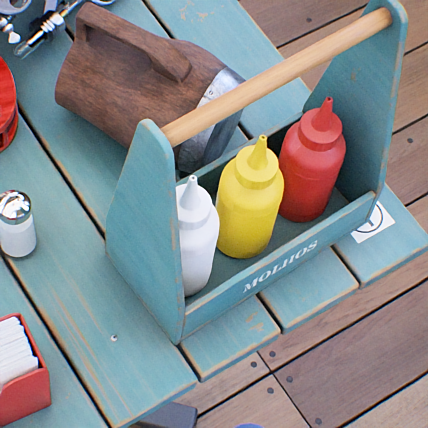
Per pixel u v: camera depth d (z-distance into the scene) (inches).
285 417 73.64
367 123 43.08
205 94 43.95
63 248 45.52
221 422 73.06
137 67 44.41
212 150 45.57
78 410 42.24
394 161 84.40
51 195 46.67
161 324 43.79
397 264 46.84
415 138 85.62
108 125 45.52
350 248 46.78
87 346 43.53
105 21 43.51
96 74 44.75
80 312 44.21
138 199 38.67
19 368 38.63
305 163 43.10
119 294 44.75
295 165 43.38
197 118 35.44
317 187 44.29
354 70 41.99
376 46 40.01
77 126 48.47
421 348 77.01
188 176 44.75
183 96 43.82
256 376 74.87
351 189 46.70
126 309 44.46
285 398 74.29
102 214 46.46
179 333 43.00
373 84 41.39
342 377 75.41
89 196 46.82
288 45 88.89
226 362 43.81
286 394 74.77
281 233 46.46
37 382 39.66
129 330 44.03
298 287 45.66
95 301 44.50
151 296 43.05
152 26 51.53
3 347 38.77
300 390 74.66
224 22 52.05
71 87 45.33
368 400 74.77
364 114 42.94
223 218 43.61
